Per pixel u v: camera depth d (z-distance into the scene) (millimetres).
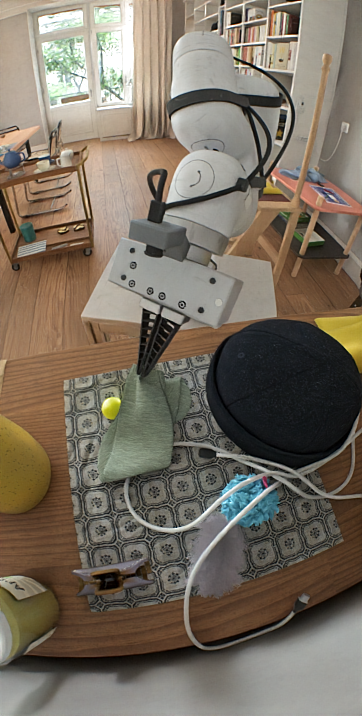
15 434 266
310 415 271
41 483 298
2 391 402
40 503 312
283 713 85
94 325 656
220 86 208
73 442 360
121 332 664
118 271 298
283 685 122
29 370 424
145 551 285
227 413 334
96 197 2655
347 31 803
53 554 278
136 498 320
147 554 283
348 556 266
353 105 1230
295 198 1250
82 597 250
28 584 221
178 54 211
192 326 616
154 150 3755
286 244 1482
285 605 241
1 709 91
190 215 246
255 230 1376
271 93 283
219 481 332
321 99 788
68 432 367
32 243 1988
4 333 1594
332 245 1832
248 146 271
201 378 416
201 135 235
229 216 253
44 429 370
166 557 281
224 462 346
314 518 299
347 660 122
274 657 177
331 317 492
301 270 1942
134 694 149
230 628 230
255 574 266
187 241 253
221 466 343
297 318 487
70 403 392
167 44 2806
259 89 279
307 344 299
